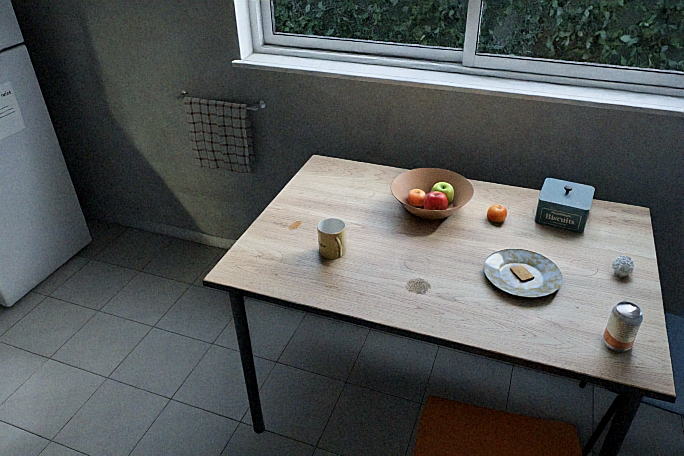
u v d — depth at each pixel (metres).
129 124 2.681
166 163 2.736
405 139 2.198
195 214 2.861
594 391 2.112
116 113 2.672
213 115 2.394
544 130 1.981
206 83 2.390
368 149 2.283
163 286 2.671
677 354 1.681
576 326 1.380
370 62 2.180
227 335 2.396
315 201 1.887
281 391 2.145
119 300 2.595
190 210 2.858
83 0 2.381
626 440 1.937
